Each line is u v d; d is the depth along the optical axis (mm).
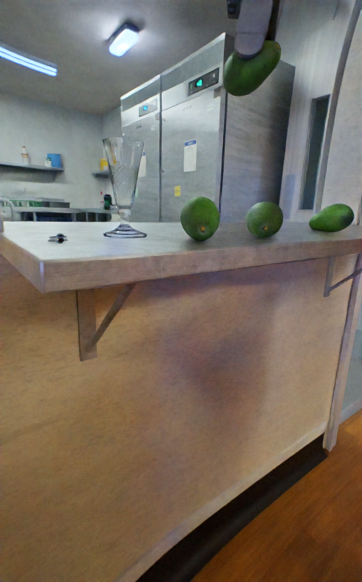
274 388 974
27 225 597
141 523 750
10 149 4483
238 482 967
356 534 1000
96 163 5219
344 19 1942
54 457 573
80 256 268
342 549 959
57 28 2756
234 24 2549
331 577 901
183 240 431
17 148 4528
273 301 869
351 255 1075
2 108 4344
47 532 602
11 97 4377
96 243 362
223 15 2452
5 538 557
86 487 631
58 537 619
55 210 4353
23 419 523
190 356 723
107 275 283
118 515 700
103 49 2988
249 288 795
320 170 1119
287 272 877
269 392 962
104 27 2663
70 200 5105
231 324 785
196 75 2137
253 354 869
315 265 954
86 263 269
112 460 654
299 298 944
